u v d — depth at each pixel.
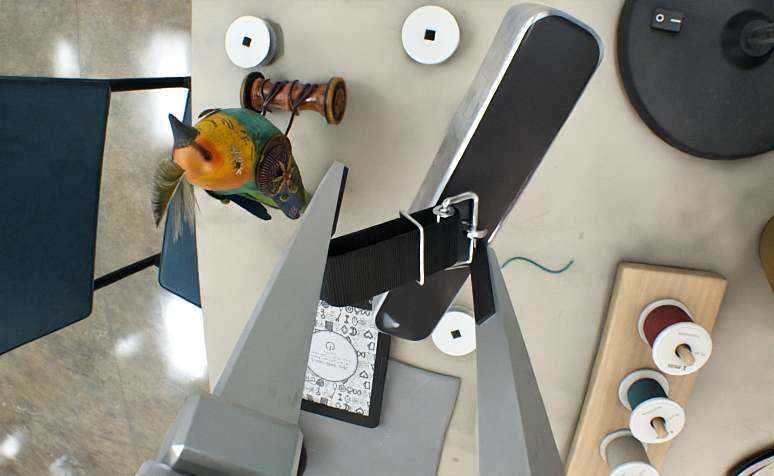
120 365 1.662
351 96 0.379
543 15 0.122
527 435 0.111
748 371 0.356
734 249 0.332
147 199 1.379
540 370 0.409
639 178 0.338
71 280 0.641
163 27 1.189
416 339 0.196
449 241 0.152
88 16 1.241
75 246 0.624
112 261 1.503
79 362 1.737
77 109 0.535
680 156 0.324
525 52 0.129
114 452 1.874
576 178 0.351
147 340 1.572
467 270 0.174
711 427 0.381
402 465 0.483
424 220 0.156
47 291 0.606
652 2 0.281
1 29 1.345
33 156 0.505
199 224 0.458
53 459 2.073
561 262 0.375
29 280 0.570
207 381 1.548
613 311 0.357
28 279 0.568
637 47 0.293
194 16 0.392
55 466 2.091
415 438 0.466
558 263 0.376
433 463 0.472
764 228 0.320
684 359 0.291
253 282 0.462
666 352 0.307
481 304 0.151
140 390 1.674
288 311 0.096
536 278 0.385
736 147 0.293
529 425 0.114
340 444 0.497
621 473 0.347
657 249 0.349
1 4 1.315
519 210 0.371
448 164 0.154
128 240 1.452
